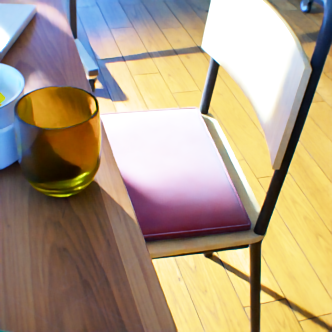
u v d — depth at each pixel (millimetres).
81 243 510
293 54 832
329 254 1569
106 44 2532
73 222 531
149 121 1181
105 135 645
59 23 883
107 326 440
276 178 894
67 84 731
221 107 2153
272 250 1573
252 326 1098
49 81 736
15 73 605
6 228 519
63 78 743
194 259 1534
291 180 1825
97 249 505
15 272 477
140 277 482
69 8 2188
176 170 1056
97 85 2238
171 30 2684
